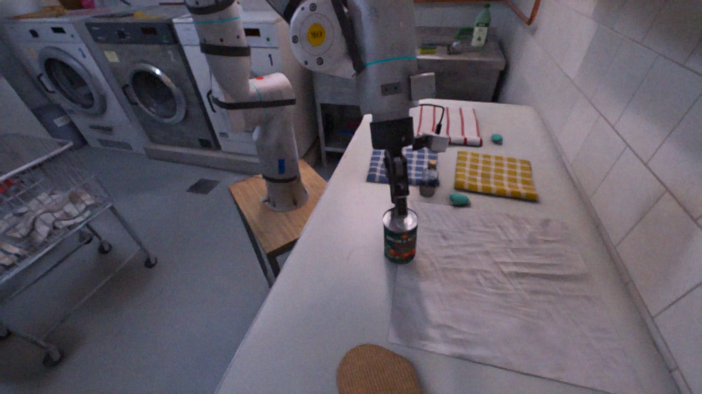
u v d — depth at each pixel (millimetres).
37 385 1251
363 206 715
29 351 1365
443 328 475
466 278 545
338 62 440
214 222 1989
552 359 433
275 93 765
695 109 445
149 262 1675
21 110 2421
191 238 1882
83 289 1616
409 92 430
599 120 690
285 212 987
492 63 1601
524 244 602
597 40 754
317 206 723
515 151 879
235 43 649
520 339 457
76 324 1459
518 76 1419
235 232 1907
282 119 810
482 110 1109
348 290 538
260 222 954
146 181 2399
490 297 514
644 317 477
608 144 642
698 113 439
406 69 419
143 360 1313
